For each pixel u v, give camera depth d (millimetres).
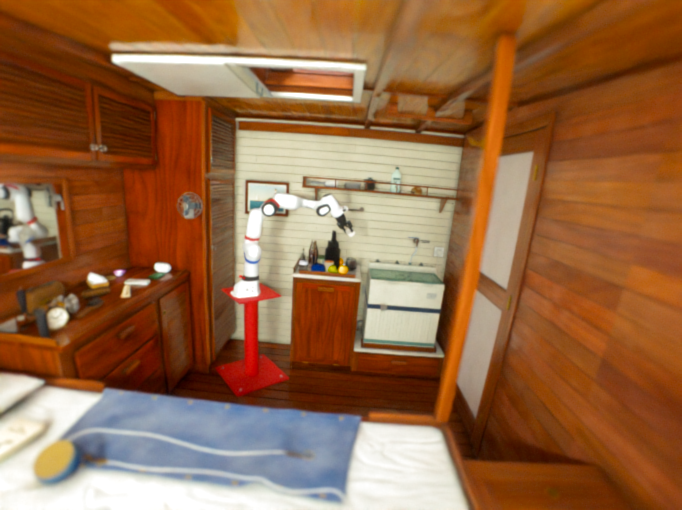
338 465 1029
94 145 1586
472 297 1093
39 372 1299
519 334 1658
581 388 1181
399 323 2705
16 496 812
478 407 2056
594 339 1143
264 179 2856
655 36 789
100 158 1667
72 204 1827
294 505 890
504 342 1786
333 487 947
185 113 2137
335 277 2560
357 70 1350
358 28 972
